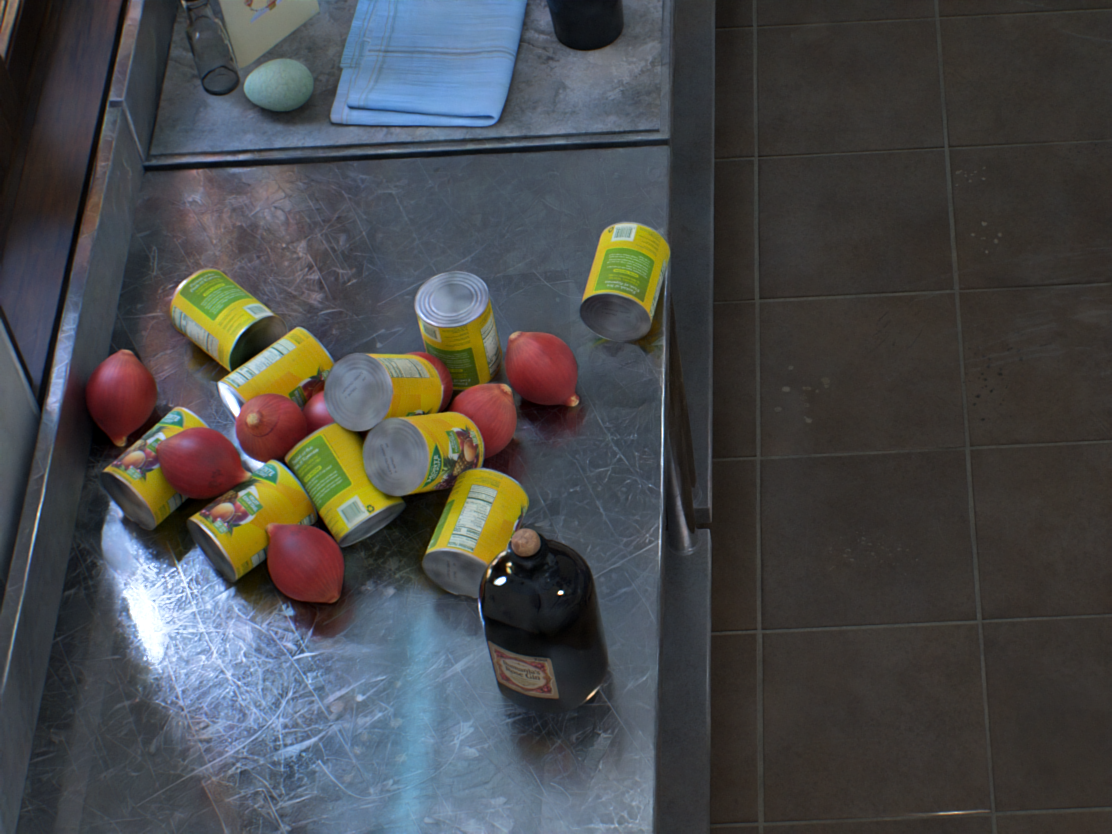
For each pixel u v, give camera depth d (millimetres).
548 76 3124
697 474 3634
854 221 4191
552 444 2779
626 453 2767
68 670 2629
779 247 4164
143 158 3065
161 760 2558
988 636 3684
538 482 2748
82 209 2961
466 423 2709
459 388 2830
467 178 3030
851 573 3764
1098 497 3826
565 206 2994
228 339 2805
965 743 3578
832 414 3948
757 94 4384
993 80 4374
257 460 2711
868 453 3901
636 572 2670
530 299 2909
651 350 2854
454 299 2779
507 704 2579
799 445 3914
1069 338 4017
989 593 3731
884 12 4490
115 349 2892
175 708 2595
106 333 2883
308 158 3069
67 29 3132
